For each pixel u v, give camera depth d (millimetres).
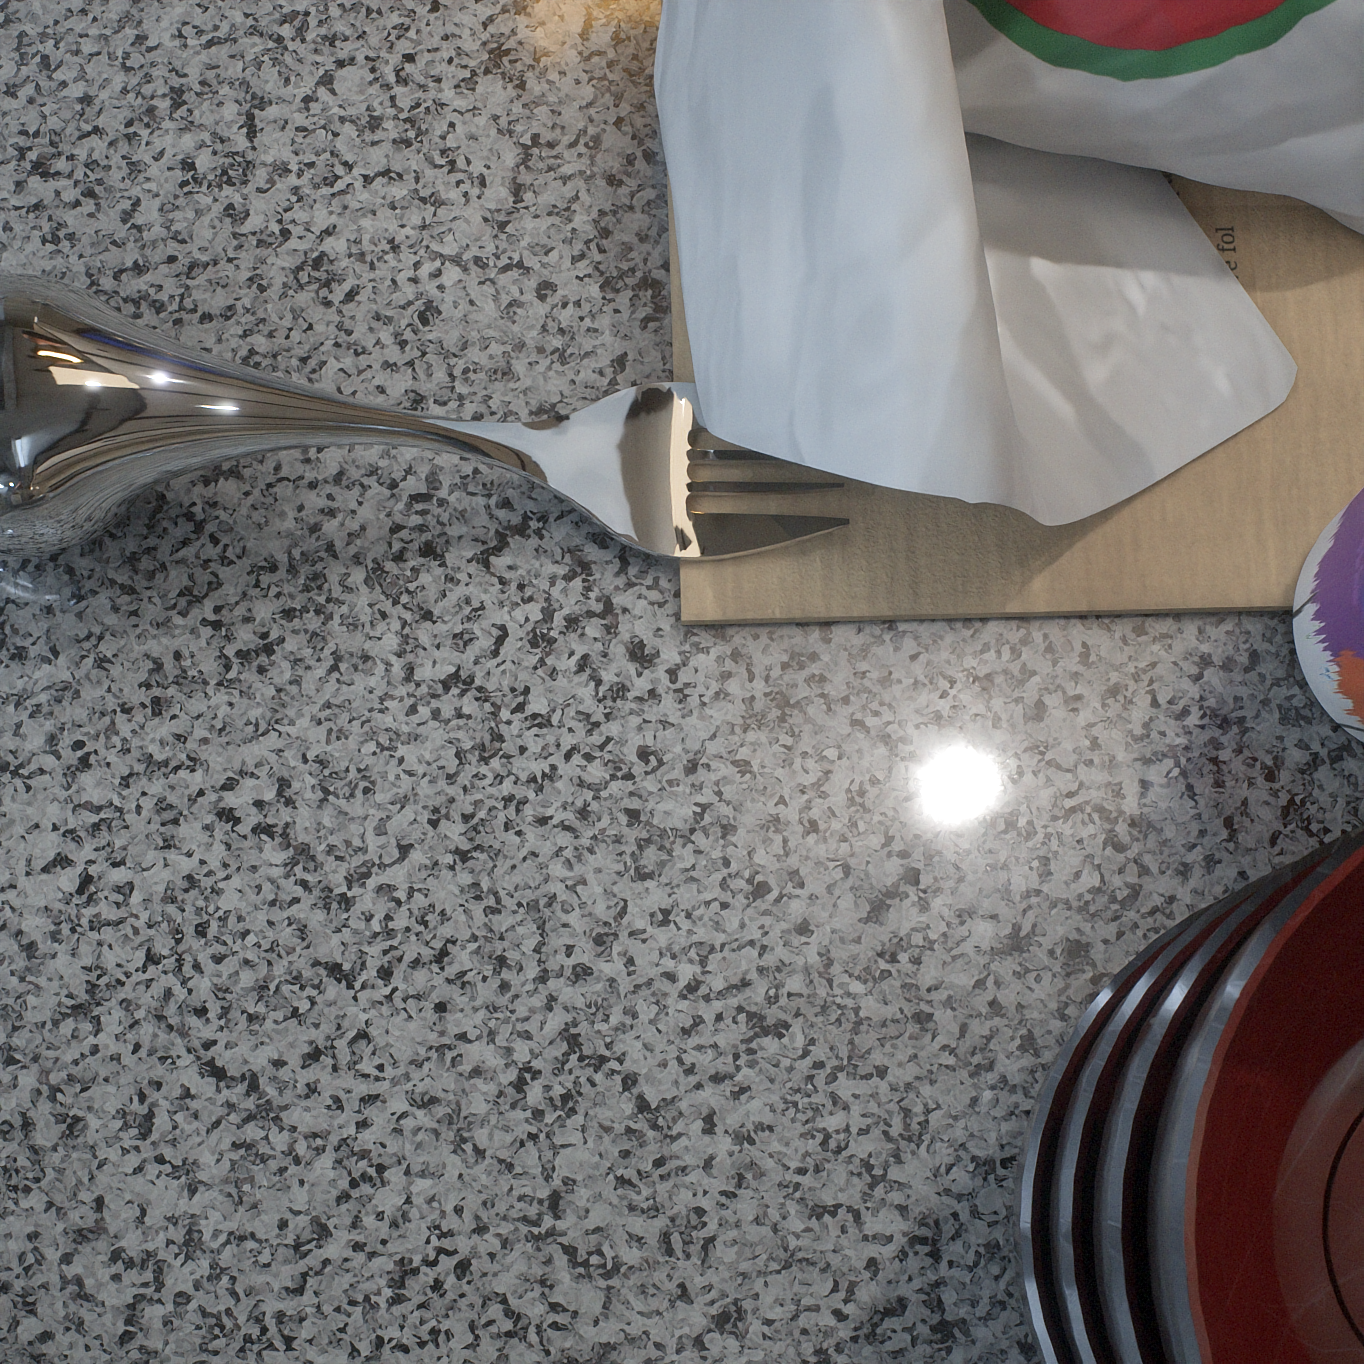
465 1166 439
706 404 451
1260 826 455
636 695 459
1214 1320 304
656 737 457
